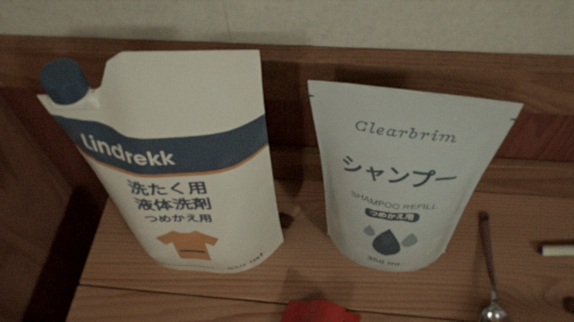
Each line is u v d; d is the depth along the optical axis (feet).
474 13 1.254
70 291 2.188
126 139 1.177
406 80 1.378
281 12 1.319
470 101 1.079
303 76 1.411
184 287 1.639
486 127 1.124
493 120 1.108
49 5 1.389
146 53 1.044
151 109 1.115
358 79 1.396
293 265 1.656
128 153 1.206
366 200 1.339
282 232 1.720
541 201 1.723
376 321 1.546
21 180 1.822
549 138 1.556
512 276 1.594
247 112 1.146
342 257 1.661
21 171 1.819
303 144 1.720
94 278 1.674
